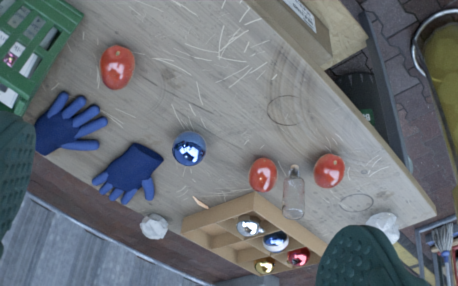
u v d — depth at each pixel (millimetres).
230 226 846
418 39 1374
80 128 660
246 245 971
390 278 82
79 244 795
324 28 1182
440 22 1290
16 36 388
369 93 1451
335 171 628
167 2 463
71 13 464
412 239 2670
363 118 607
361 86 1483
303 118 601
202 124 638
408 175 698
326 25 1205
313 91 555
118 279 826
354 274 96
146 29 499
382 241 96
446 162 1935
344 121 595
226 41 504
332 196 763
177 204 853
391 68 1512
